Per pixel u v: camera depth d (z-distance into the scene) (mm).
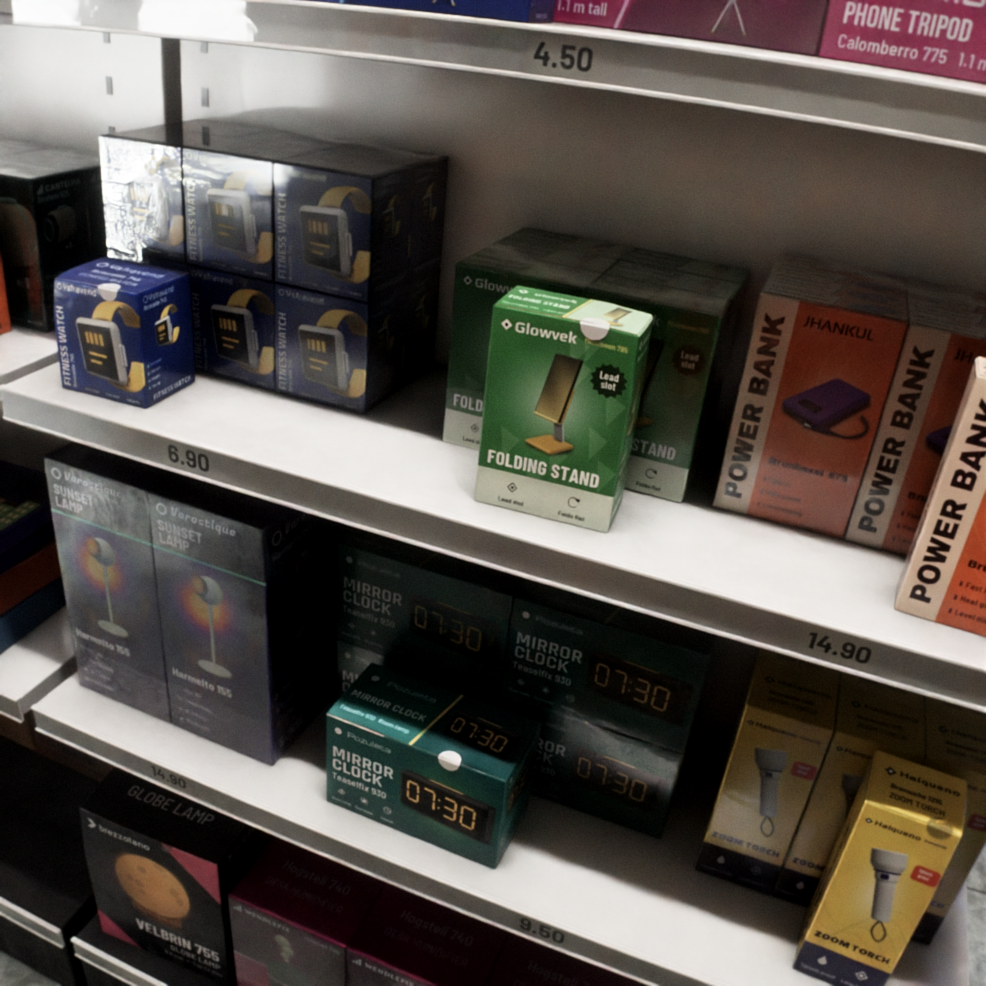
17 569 985
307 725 945
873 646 593
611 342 608
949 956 770
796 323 640
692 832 873
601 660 798
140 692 926
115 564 857
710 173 756
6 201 854
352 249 741
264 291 789
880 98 514
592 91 763
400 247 783
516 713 859
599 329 606
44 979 1173
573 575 654
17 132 995
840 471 673
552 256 746
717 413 820
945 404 626
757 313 646
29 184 835
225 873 977
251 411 792
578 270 716
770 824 780
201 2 638
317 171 724
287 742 911
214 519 782
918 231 717
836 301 641
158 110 919
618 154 777
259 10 626
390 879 828
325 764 906
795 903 810
